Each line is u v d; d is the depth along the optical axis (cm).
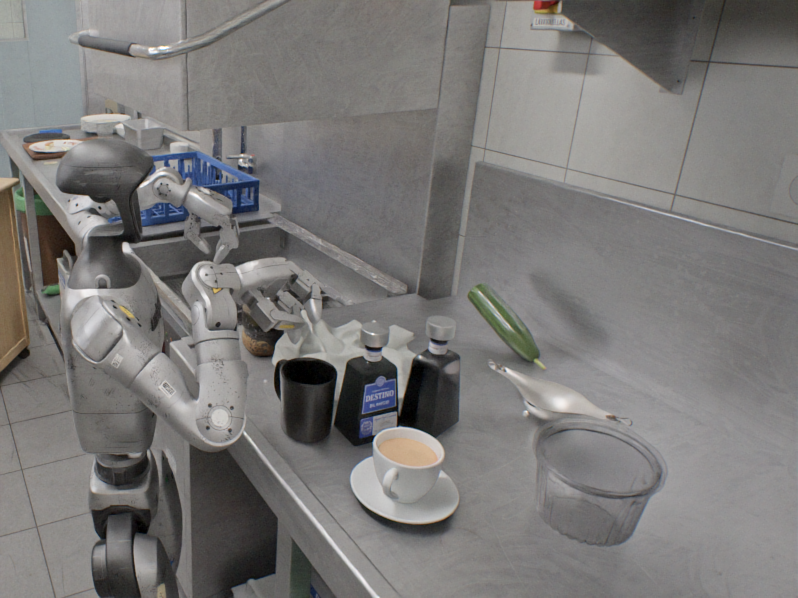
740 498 89.1
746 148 96.9
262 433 101.1
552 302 127.5
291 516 89.4
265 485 95.9
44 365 305.3
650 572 78.2
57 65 446.2
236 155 225.8
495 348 128.3
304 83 125.9
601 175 118.4
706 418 104.2
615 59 112.8
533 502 89.4
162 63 124.8
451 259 154.1
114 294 94.7
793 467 94.1
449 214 149.3
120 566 105.0
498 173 134.8
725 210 100.7
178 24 114.6
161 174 119.5
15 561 198.2
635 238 110.4
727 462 95.9
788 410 93.6
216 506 154.6
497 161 139.4
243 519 159.1
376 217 163.7
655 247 107.5
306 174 191.0
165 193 119.8
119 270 98.9
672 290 106.0
